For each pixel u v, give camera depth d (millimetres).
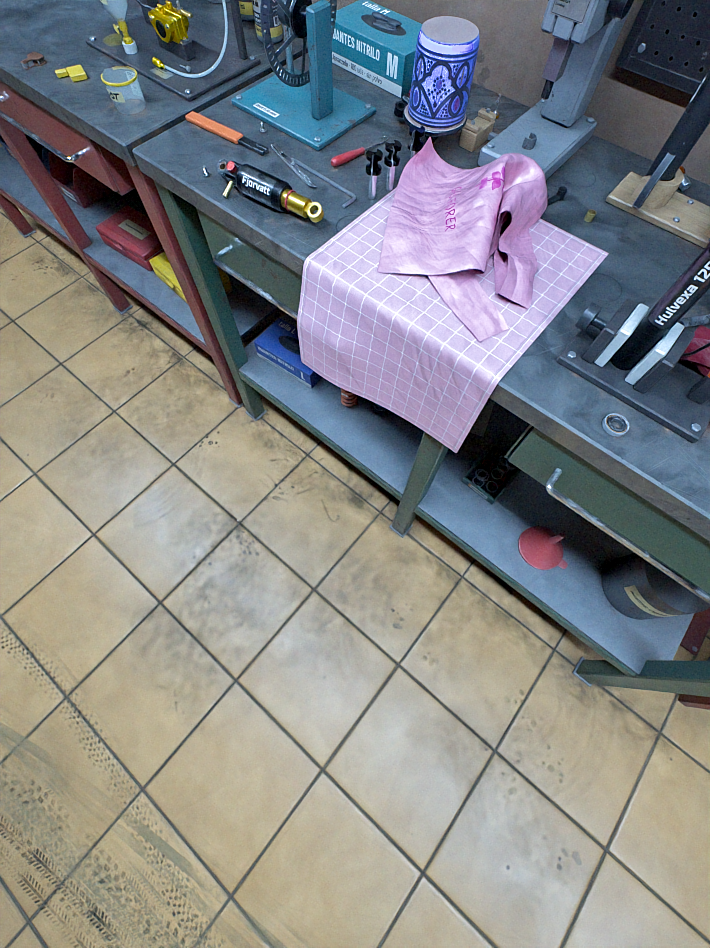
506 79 844
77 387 1616
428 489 1097
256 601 1309
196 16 965
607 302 629
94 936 993
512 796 1119
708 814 1111
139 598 1305
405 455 1189
